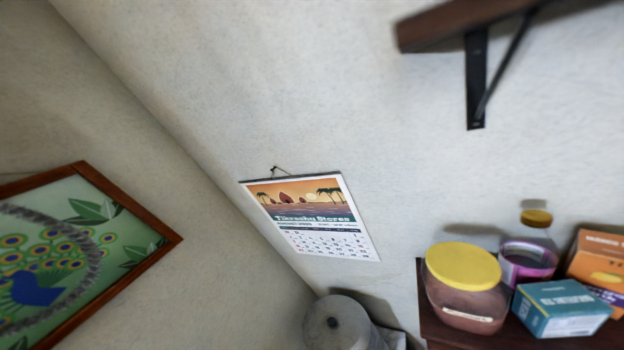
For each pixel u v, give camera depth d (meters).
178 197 0.542
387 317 0.972
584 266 0.326
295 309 0.893
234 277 0.653
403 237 0.540
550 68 0.245
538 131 0.291
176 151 0.555
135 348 0.425
